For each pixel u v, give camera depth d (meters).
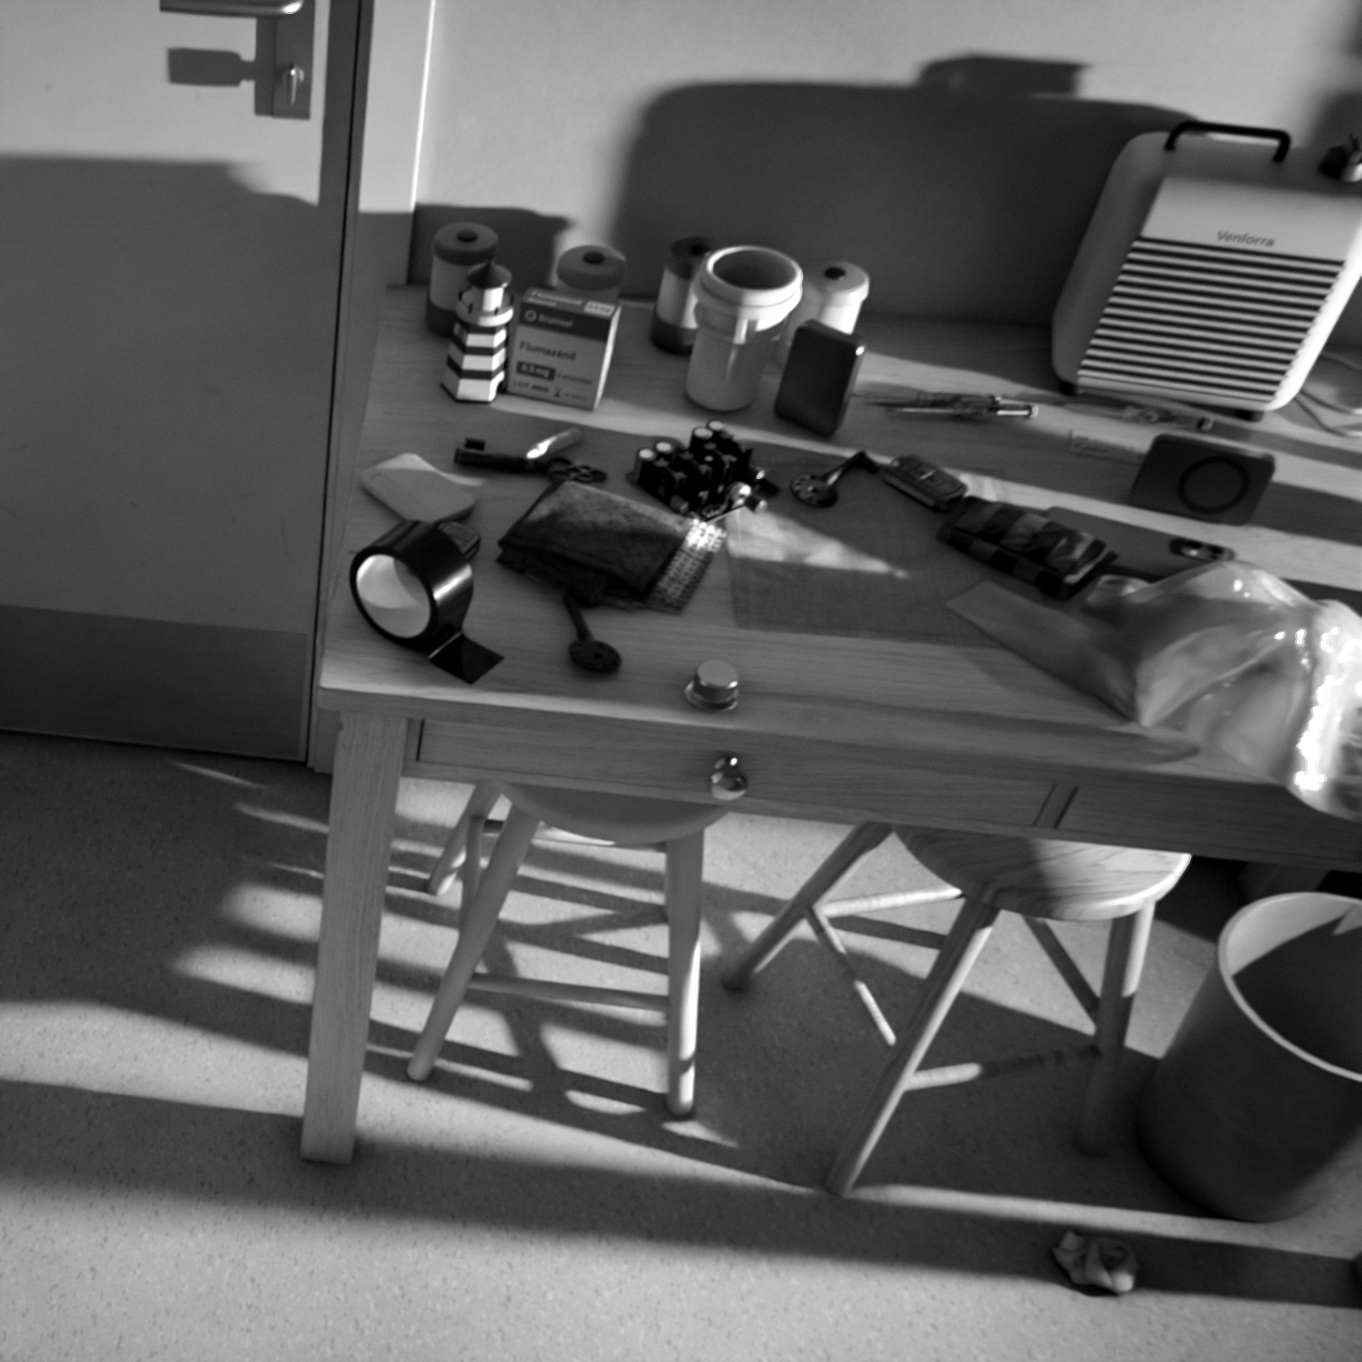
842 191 1.781
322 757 2.476
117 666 2.435
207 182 1.894
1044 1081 2.122
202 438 2.136
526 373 1.762
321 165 1.858
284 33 1.758
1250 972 1.987
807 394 1.705
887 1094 1.928
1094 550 1.553
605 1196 2.035
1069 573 1.544
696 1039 2.178
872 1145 1.979
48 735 2.571
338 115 1.815
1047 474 1.670
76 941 2.311
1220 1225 1.987
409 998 2.233
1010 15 1.634
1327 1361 1.876
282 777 2.500
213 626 2.350
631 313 1.877
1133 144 1.645
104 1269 1.992
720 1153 2.068
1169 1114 1.979
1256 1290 1.933
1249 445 1.691
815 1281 1.956
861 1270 1.963
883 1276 1.957
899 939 2.273
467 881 2.104
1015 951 2.254
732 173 1.787
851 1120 2.093
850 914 2.105
